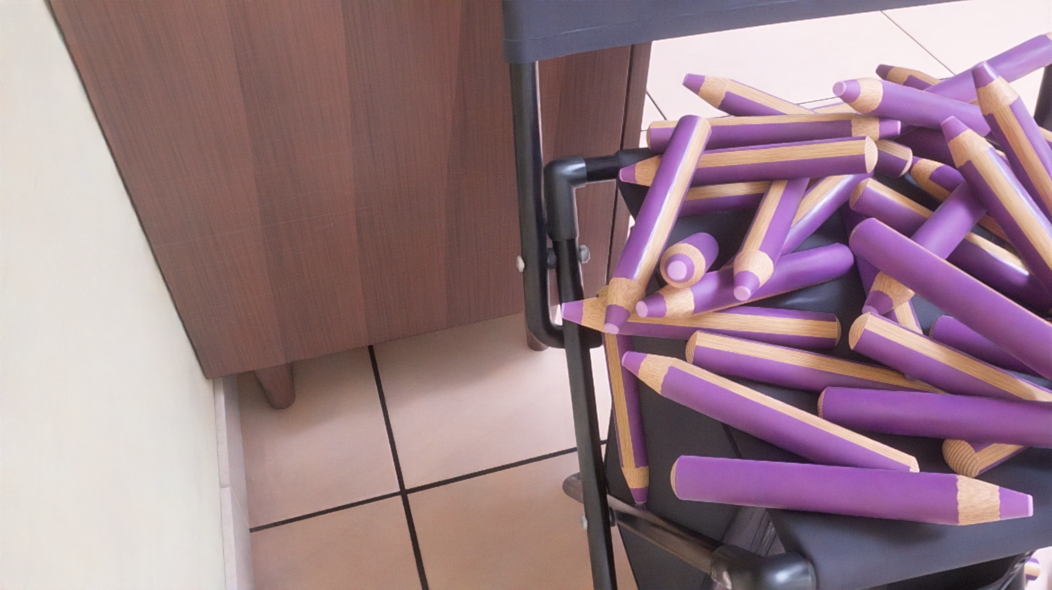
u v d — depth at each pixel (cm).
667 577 50.8
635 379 50.4
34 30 43.0
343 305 68.0
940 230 39.9
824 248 42.9
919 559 32.1
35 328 34.6
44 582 30.3
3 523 28.1
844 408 36.3
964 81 47.8
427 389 81.7
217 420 70.4
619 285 39.2
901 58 123.6
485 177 63.1
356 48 52.9
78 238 43.0
